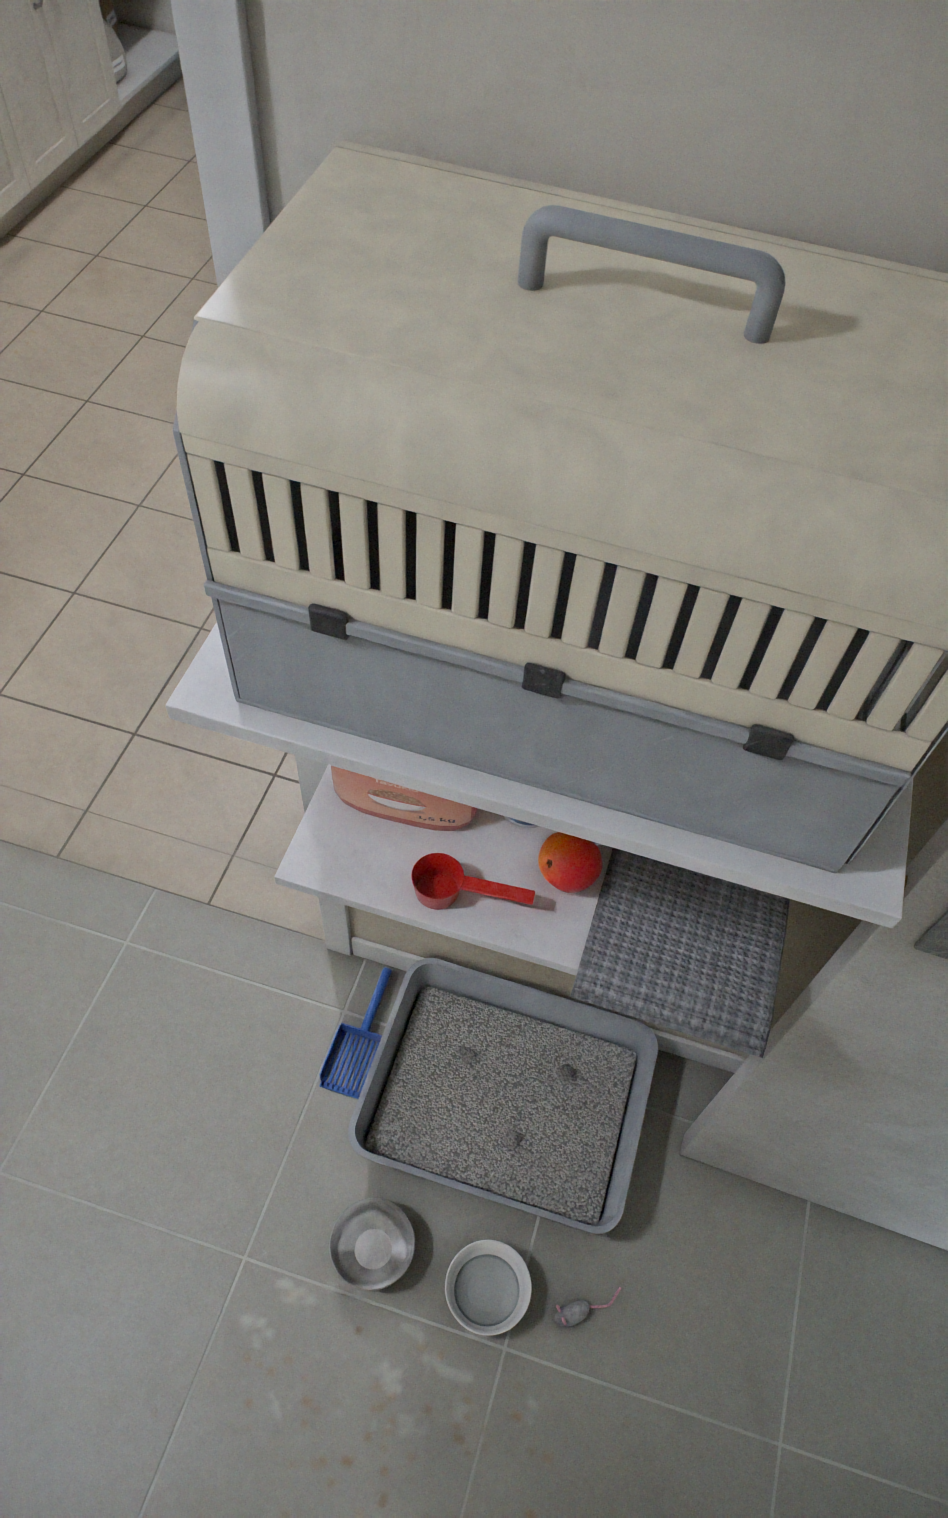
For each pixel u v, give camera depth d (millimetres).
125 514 2633
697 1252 1746
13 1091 1819
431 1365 1628
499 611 634
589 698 667
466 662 674
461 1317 1641
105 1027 1893
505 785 779
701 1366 1652
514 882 1232
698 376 580
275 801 2187
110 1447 1541
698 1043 1879
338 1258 1678
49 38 3153
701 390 573
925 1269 1756
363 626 678
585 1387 1625
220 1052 1882
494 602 629
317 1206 1747
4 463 2708
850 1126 1477
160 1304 1650
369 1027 1894
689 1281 1721
